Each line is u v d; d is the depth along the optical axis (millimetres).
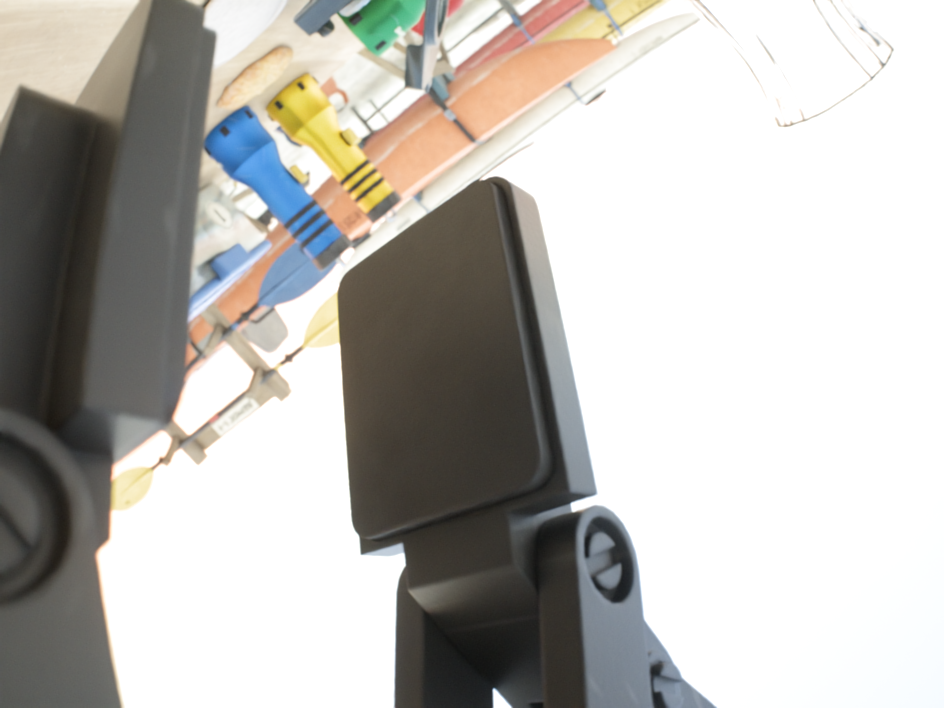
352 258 7746
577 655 63
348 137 590
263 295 2884
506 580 70
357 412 88
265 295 2875
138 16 52
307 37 473
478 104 2931
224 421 3306
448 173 7045
